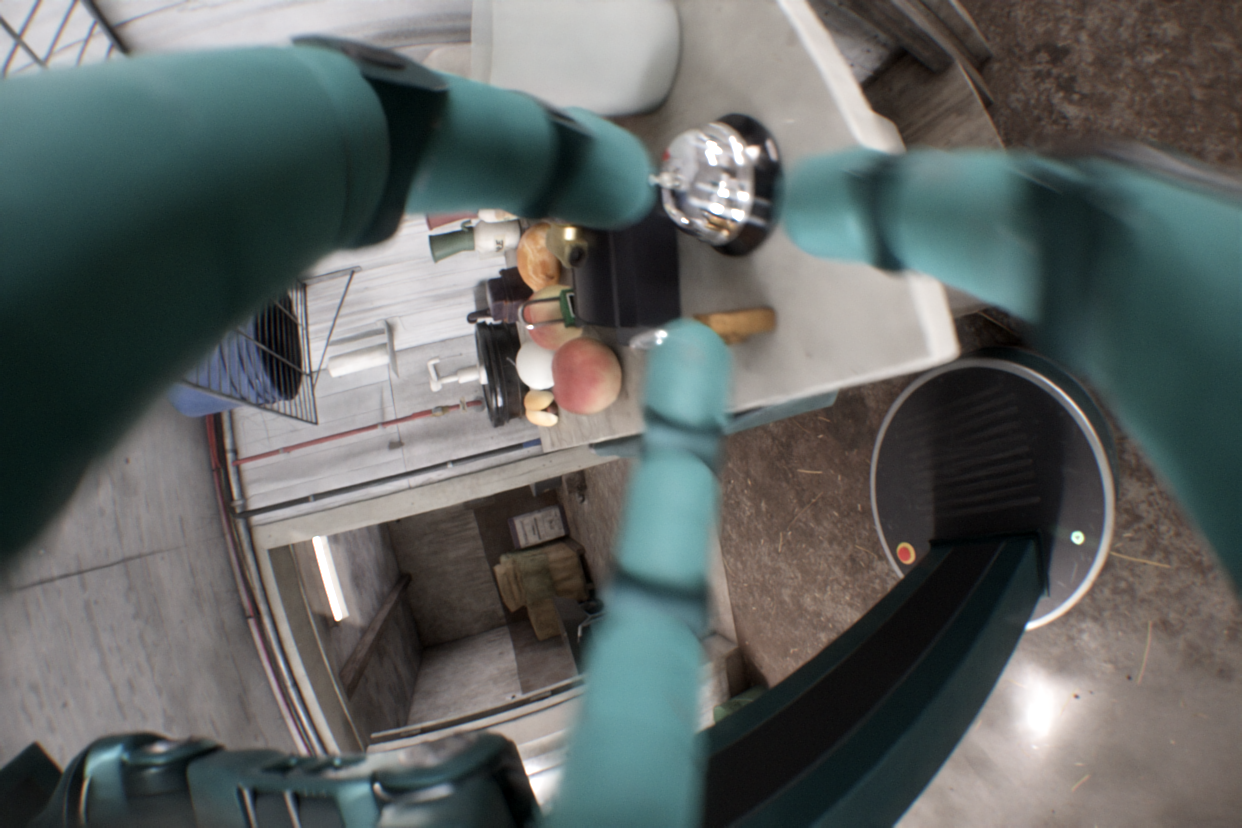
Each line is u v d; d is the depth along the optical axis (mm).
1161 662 271
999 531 505
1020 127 443
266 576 1219
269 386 580
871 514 1054
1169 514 295
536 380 601
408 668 3757
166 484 874
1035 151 433
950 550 580
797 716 383
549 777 1494
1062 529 389
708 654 1899
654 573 66
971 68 440
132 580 622
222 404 578
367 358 1197
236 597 1131
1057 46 311
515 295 753
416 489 1495
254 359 528
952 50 394
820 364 194
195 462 1070
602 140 63
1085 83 296
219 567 1077
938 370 601
